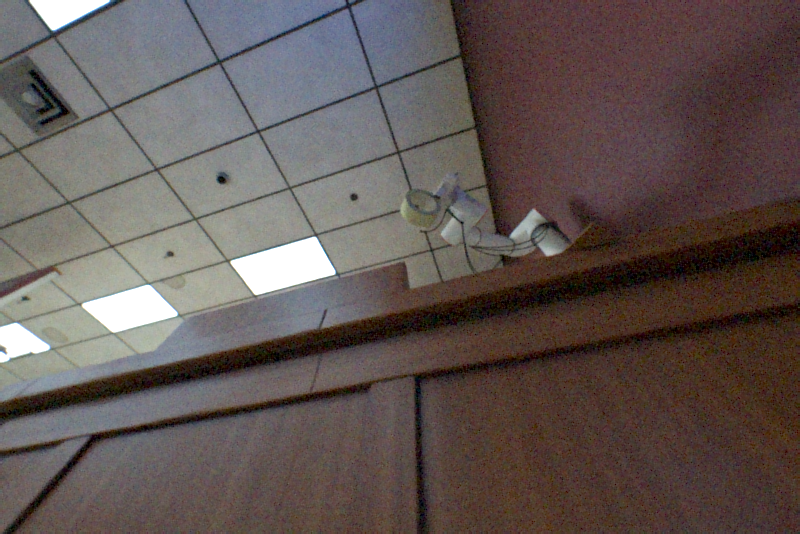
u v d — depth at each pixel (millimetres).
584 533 212
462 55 2074
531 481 247
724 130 443
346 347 443
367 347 429
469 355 362
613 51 624
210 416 423
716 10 407
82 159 2518
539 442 269
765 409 239
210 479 340
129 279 3193
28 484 408
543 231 941
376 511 255
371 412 338
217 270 3106
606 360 314
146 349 3788
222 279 3167
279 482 312
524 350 344
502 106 1514
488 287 417
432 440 300
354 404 365
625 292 369
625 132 659
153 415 448
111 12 1991
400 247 2912
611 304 360
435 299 431
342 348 444
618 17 584
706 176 494
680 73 487
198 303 3355
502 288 407
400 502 255
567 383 306
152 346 3755
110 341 3722
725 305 314
